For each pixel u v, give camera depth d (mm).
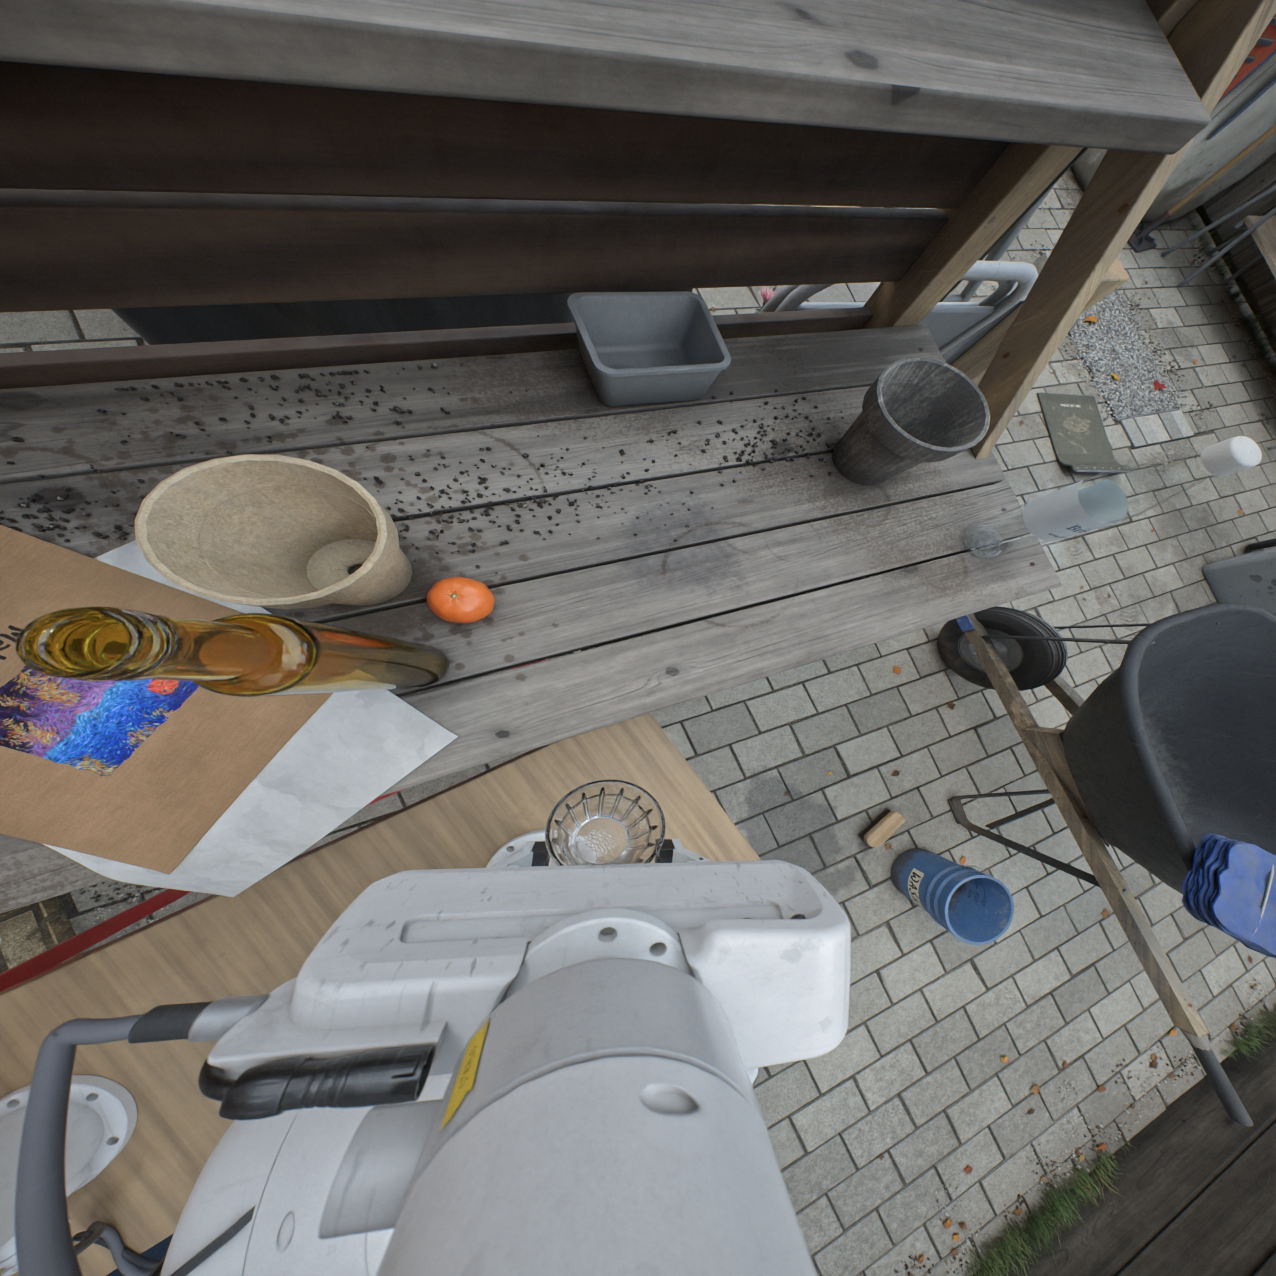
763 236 391
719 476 437
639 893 171
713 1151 69
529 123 269
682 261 394
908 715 1496
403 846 445
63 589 297
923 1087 1314
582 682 376
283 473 262
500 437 391
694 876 187
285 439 349
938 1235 1260
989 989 1418
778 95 203
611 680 382
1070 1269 1237
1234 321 2350
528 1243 56
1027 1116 1379
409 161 272
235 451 340
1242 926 738
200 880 306
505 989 121
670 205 351
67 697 290
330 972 120
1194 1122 1466
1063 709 1663
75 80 208
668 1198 61
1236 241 2060
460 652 356
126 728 294
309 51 153
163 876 295
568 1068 80
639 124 285
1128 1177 1382
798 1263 61
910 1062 1316
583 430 410
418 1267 58
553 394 409
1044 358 429
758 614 425
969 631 1361
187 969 392
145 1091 374
